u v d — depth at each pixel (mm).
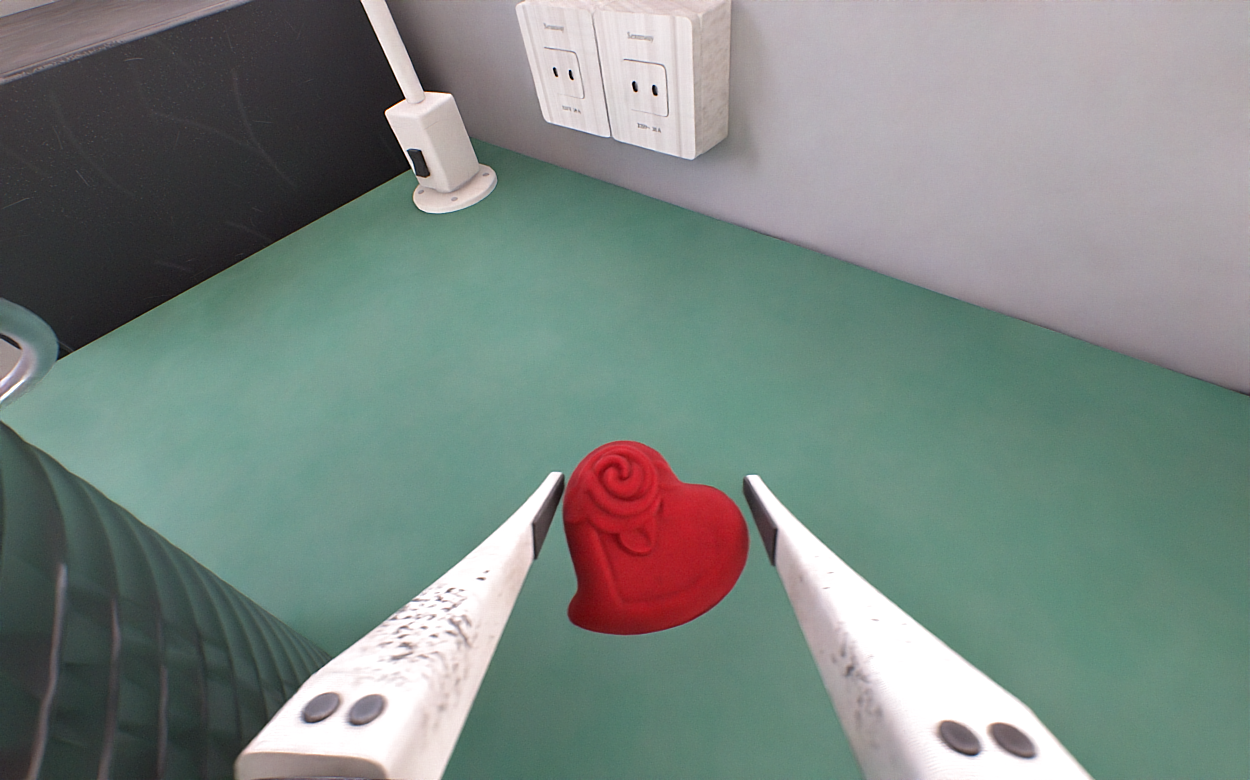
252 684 123
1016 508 221
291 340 381
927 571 210
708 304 337
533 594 229
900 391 269
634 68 333
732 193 398
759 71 318
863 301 316
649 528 132
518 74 483
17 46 430
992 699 62
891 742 61
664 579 131
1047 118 238
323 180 521
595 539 133
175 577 121
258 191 484
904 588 207
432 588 89
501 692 205
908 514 226
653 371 305
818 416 267
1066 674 181
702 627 209
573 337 336
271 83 453
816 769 174
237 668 121
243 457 311
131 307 454
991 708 61
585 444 278
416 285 404
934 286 333
